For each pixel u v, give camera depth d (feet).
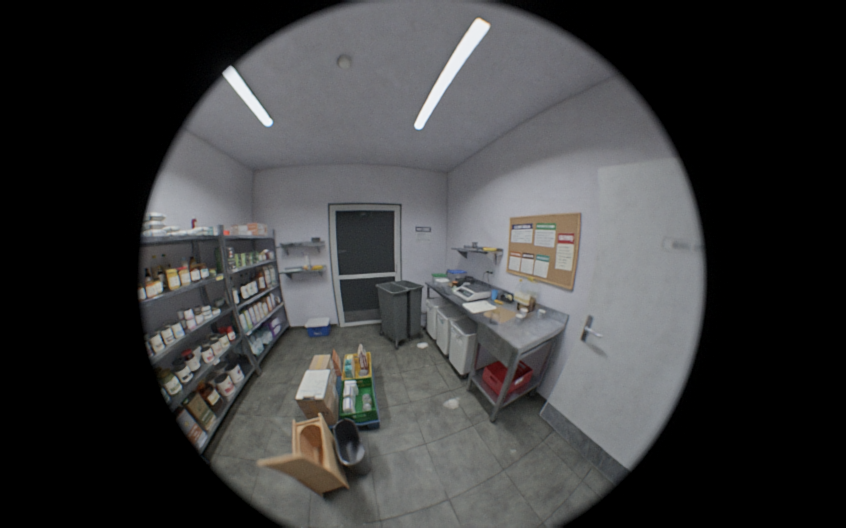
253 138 3.400
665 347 1.082
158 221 1.100
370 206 8.190
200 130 1.745
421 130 5.006
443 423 3.778
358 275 8.782
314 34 1.032
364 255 8.705
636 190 1.461
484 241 6.849
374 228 8.565
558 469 1.873
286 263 7.388
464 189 7.816
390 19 1.066
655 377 1.127
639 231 1.566
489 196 6.182
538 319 3.990
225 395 2.597
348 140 5.282
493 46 1.513
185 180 1.994
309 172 6.776
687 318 0.796
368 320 9.545
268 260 6.181
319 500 1.466
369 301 9.337
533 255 4.526
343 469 2.256
